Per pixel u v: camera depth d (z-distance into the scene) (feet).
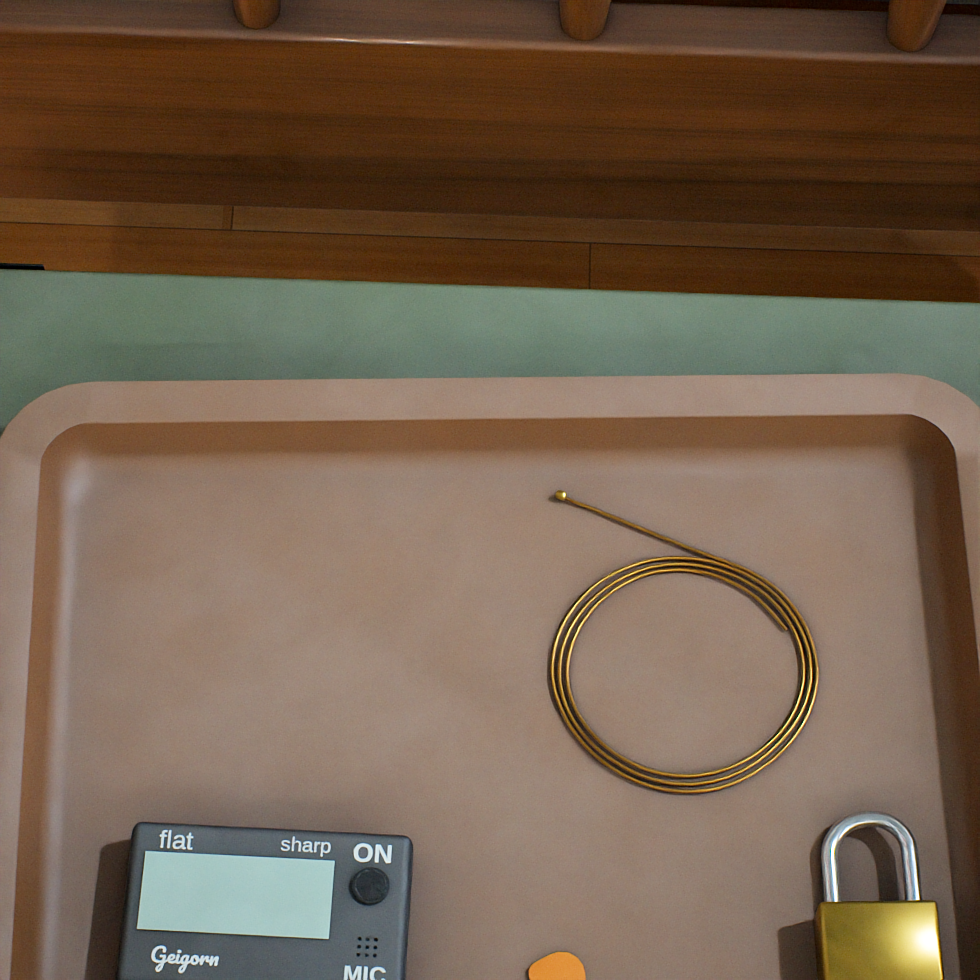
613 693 3.529
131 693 3.519
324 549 3.615
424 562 3.609
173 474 3.660
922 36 3.992
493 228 5.200
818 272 5.166
